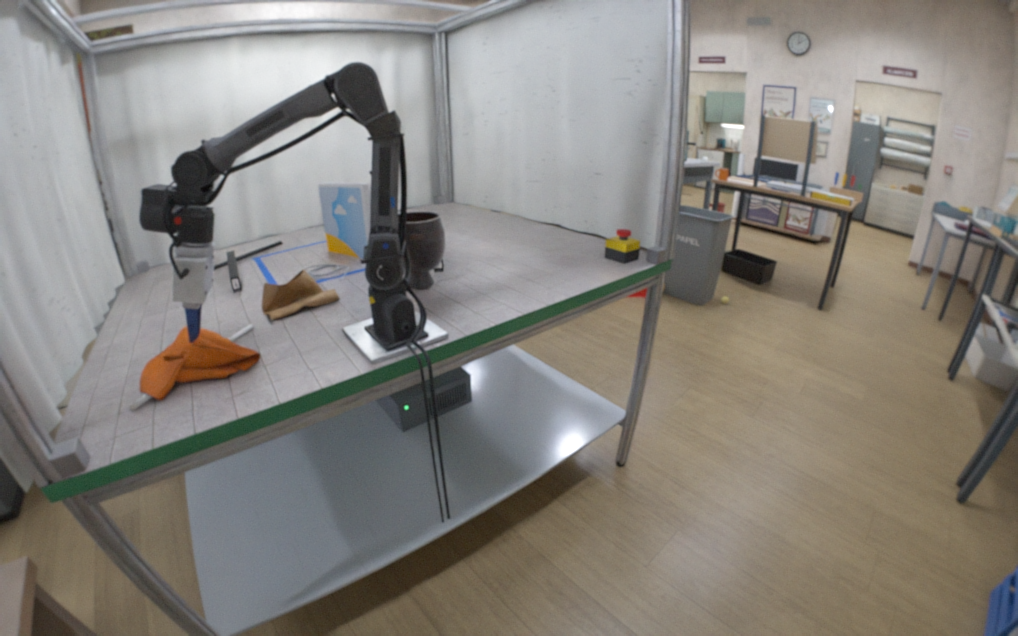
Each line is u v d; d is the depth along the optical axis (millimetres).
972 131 2409
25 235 496
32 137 532
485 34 1377
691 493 1260
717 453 1414
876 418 1434
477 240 1262
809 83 3760
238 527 938
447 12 5157
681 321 2427
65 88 757
